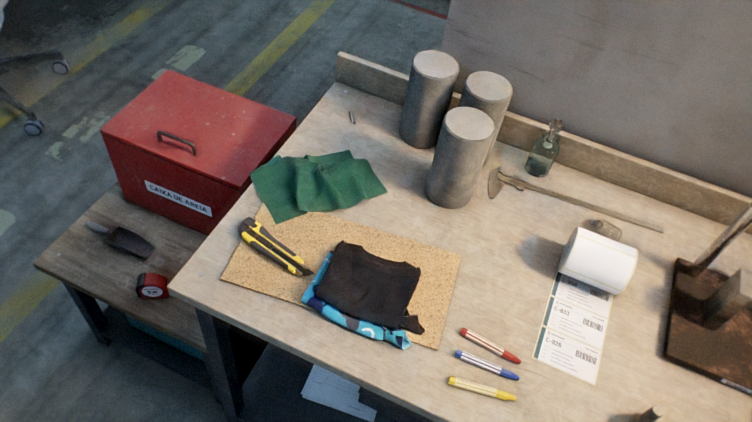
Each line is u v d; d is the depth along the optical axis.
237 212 1.141
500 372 0.969
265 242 1.072
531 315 1.057
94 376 1.771
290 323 0.999
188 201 1.468
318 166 1.211
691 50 1.049
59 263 1.462
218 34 2.933
